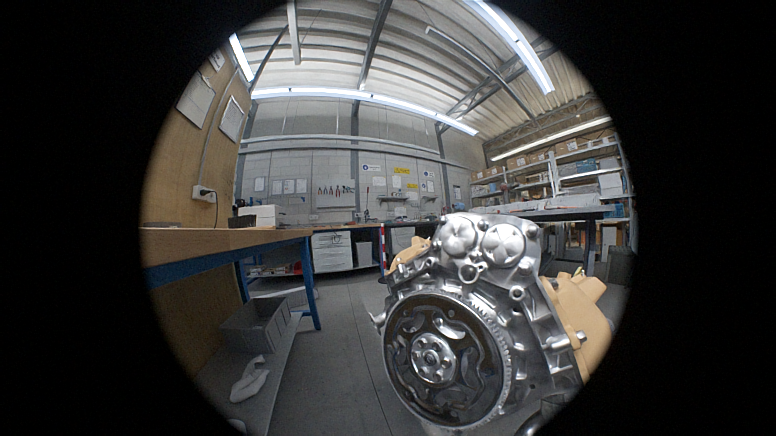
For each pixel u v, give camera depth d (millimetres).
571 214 509
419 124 3353
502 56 1137
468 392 195
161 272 57
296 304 1282
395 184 3086
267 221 702
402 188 3150
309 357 658
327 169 2569
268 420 161
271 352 460
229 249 166
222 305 549
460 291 350
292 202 2345
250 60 940
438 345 304
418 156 3250
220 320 492
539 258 208
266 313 753
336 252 1955
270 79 1489
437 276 425
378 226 2217
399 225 2383
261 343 446
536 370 135
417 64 1738
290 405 322
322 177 2539
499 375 167
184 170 314
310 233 930
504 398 134
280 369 387
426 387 273
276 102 2044
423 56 1550
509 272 253
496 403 135
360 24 935
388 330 456
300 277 2268
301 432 215
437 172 3525
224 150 600
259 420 148
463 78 1925
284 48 994
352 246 2764
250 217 416
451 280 397
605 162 741
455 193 3748
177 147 238
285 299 782
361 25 948
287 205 2311
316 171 2492
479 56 1297
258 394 237
